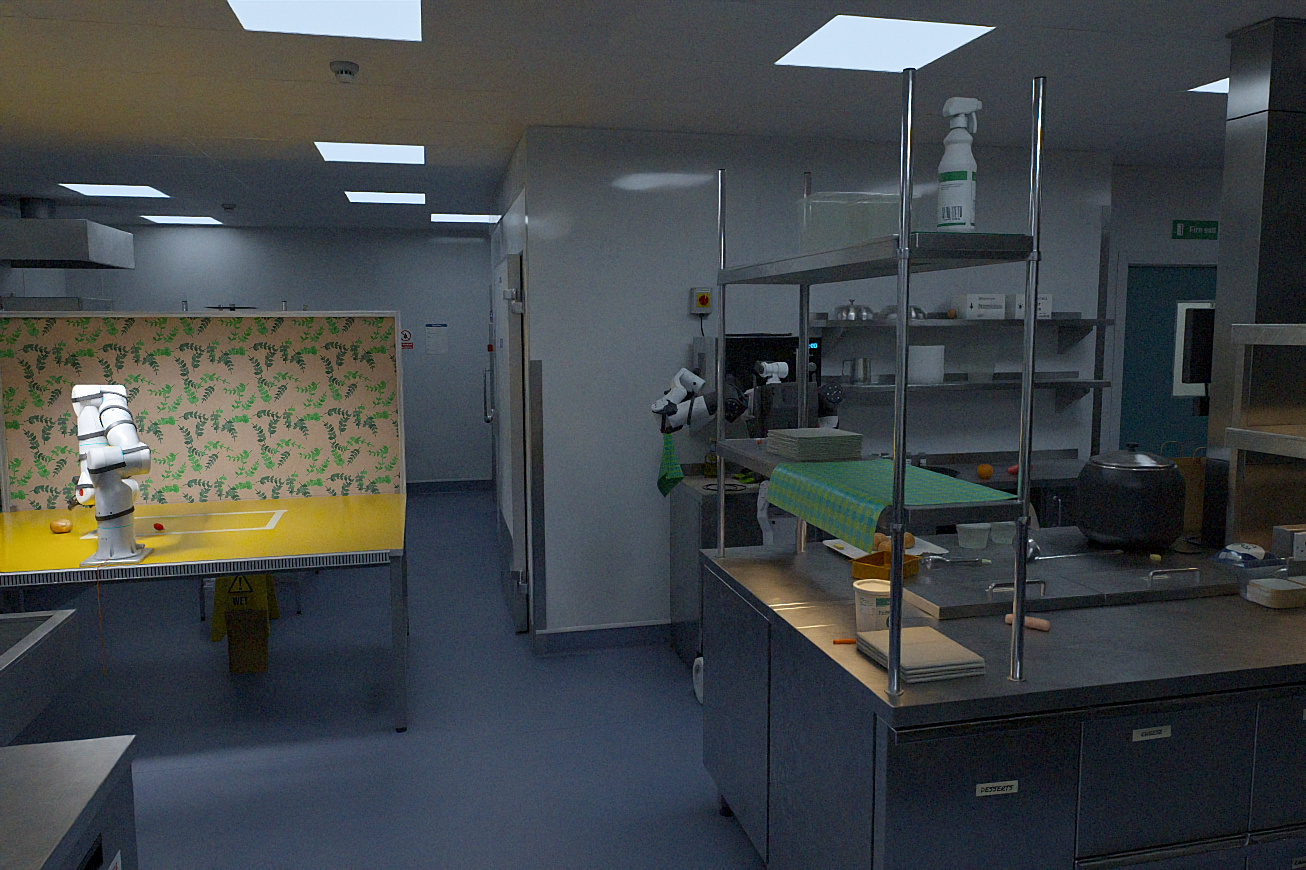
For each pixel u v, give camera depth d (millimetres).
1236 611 2463
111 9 2775
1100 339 5251
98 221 8230
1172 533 3102
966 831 1962
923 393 5033
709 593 3073
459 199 6924
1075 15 2869
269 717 3977
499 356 5584
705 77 3564
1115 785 2039
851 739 2054
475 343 9256
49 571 3417
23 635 2367
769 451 2729
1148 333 5822
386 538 3914
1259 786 2134
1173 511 3094
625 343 4623
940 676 1993
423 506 8660
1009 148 4998
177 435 4686
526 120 4290
